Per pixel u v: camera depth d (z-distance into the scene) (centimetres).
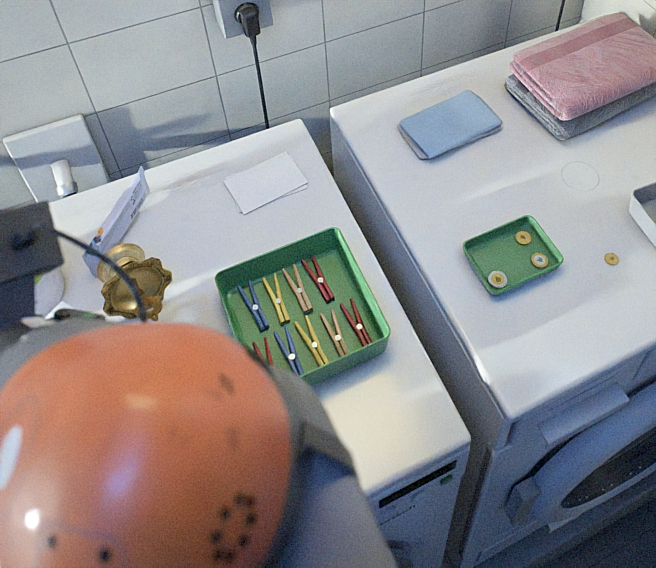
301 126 120.5
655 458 132.7
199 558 27.7
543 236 102.8
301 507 35.2
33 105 110.0
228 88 125.3
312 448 35.1
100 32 106.9
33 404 31.7
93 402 29.0
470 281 99.5
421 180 112.2
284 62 127.1
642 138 118.3
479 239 102.7
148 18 109.0
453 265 101.4
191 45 115.8
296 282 99.2
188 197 110.1
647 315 95.8
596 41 121.7
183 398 29.4
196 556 27.6
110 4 104.7
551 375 90.0
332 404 87.6
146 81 116.5
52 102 111.1
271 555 34.3
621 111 120.2
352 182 124.3
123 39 109.5
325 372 87.5
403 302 116.8
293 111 136.2
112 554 26.2
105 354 32.0
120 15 106.6
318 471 36.0
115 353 31.9
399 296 118.1
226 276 96.2
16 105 108.7
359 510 34.0
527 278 97.4
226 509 28.6
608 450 104.3
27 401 32.4
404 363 91.2
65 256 102.7
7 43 101.5
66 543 26.5
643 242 103.9
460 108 120.3
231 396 31.2
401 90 126.6
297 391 38.4
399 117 121.9
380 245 119.5
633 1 139.5
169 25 111.5
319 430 36.9
